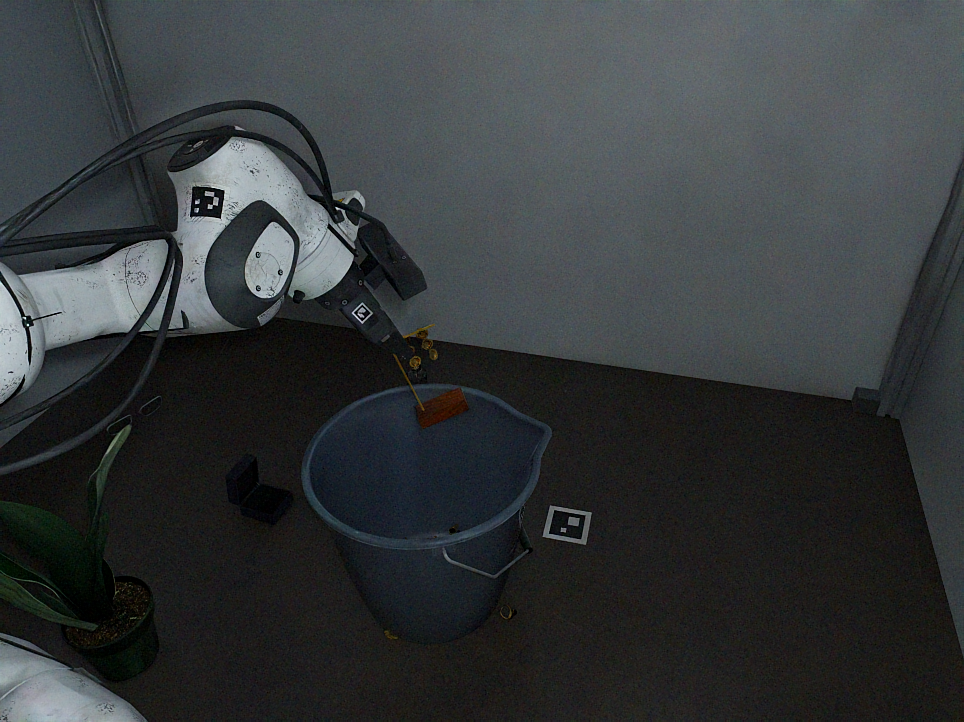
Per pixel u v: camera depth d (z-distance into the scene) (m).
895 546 1.172
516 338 1.613
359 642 1.052
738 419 1.430
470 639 1.052
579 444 1.381
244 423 1.454
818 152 1.229
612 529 1.211
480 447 1.107
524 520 1.231
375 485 1.125
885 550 1.166
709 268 1.396
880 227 1.269
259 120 1.488
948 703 0.965
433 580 0.908
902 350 1.340
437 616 0.969
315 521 1.240
